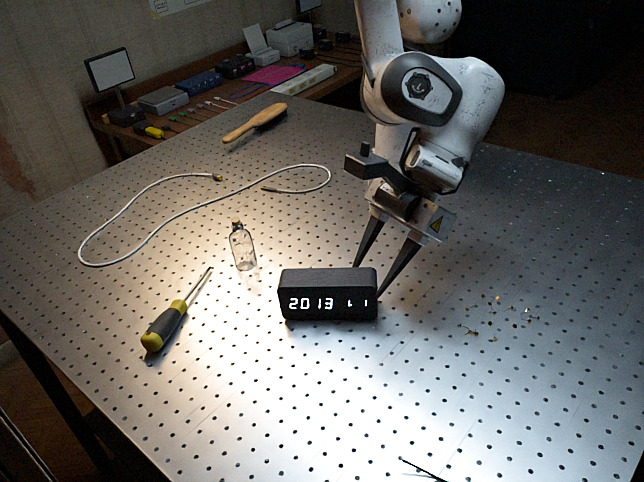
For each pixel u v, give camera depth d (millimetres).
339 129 1364
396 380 717
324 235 1000
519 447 622
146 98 1918
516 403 674
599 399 661
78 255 1024
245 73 2150
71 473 1626
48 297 938
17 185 1844
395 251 939
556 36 3061
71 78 1861
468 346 750
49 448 1706
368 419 673
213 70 2149
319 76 1976
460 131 724
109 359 803
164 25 2059
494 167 1133
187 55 2180
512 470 600
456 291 842
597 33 3213
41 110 1821
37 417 1810
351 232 999
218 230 1051
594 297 800
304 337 804
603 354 715
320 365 751
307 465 631
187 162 1304
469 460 615
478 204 1029
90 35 1861
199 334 825
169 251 1011
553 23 3035
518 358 725
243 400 717
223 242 1017
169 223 1091
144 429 696
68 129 1913
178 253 1003
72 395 1871
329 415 684
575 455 607
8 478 435
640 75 3565
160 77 2068
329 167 1209
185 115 1856
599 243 899
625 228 923
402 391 701
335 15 2763
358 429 663
